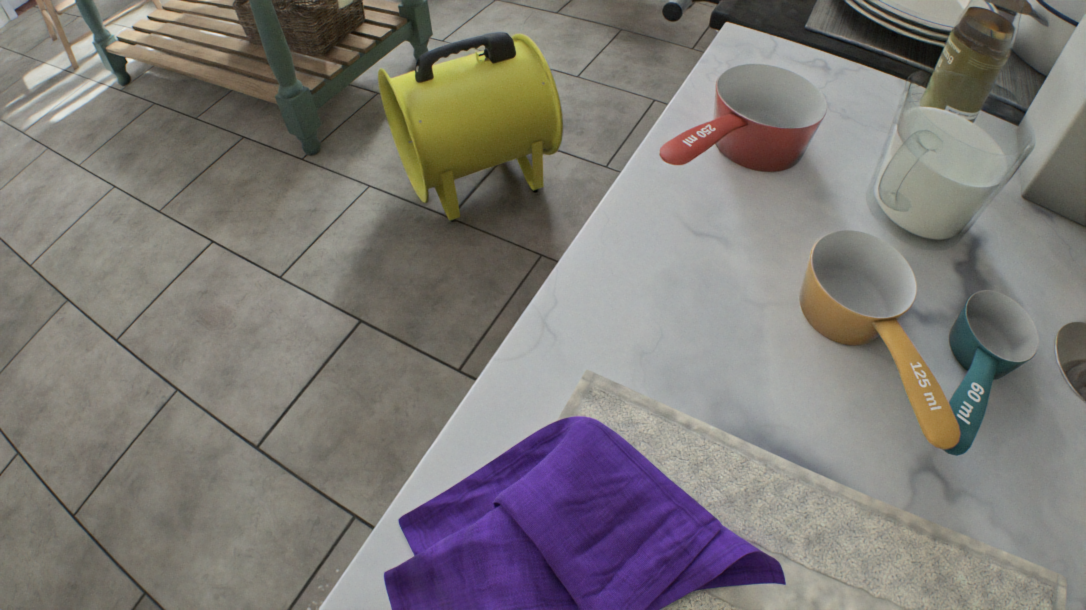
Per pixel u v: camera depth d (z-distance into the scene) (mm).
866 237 386
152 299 1576
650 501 311
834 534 304
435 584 291
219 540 1181
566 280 418
